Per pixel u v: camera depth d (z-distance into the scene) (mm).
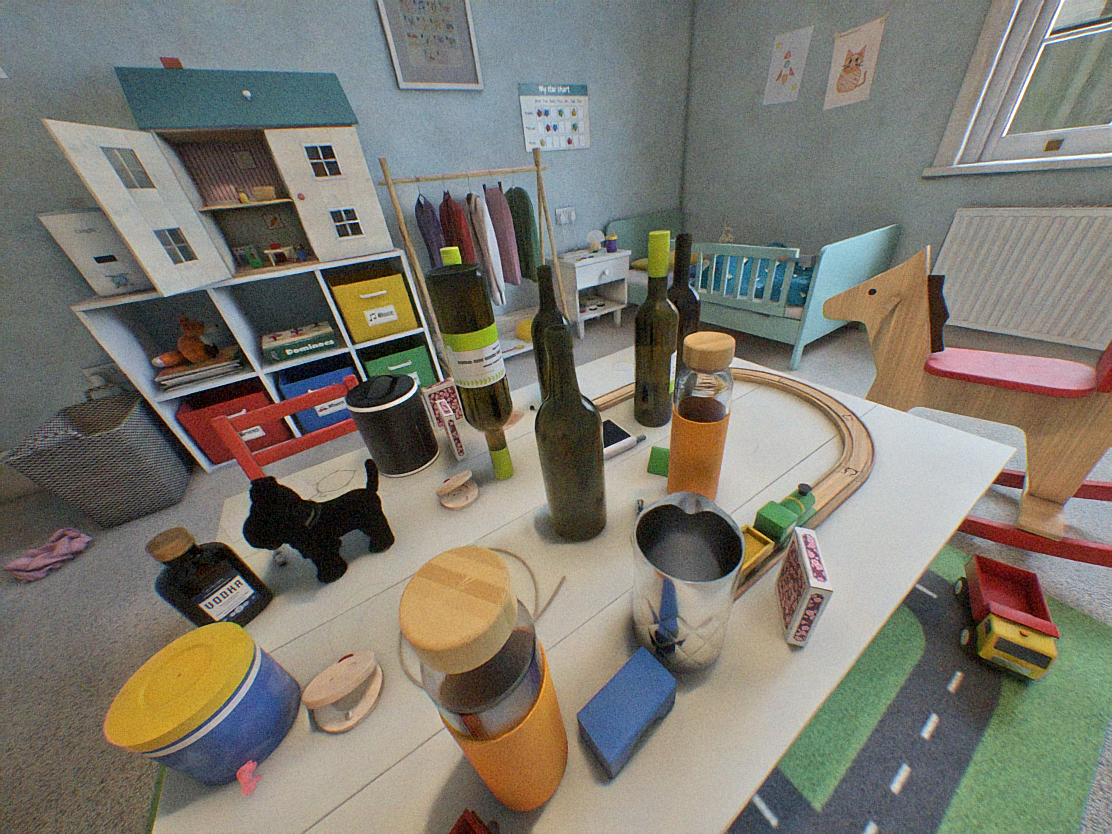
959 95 1587
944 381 992
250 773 309
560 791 289
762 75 2161
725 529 325
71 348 1493
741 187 2491
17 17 1159
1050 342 1629
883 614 376
